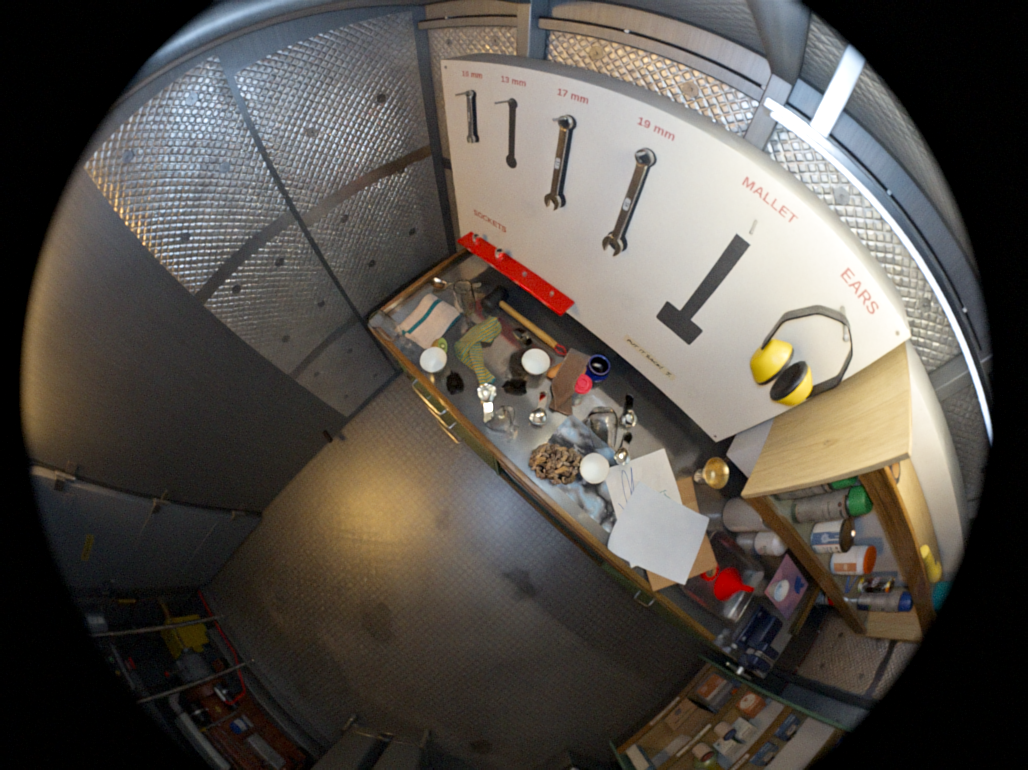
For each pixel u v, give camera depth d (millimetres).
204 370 773
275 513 1559
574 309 850
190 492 936
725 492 806
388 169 874
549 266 791
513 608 1427
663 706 1057
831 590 375
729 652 593
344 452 1730
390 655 1281
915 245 81
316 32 306
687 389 712
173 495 836
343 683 1161
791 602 628
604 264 644
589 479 807
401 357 934
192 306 611
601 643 1332
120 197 209
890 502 188
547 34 382
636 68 355
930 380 201
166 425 698
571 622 1391
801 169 281
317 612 1344
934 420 162
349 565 1480
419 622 1378
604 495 812
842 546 350
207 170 399
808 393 352
